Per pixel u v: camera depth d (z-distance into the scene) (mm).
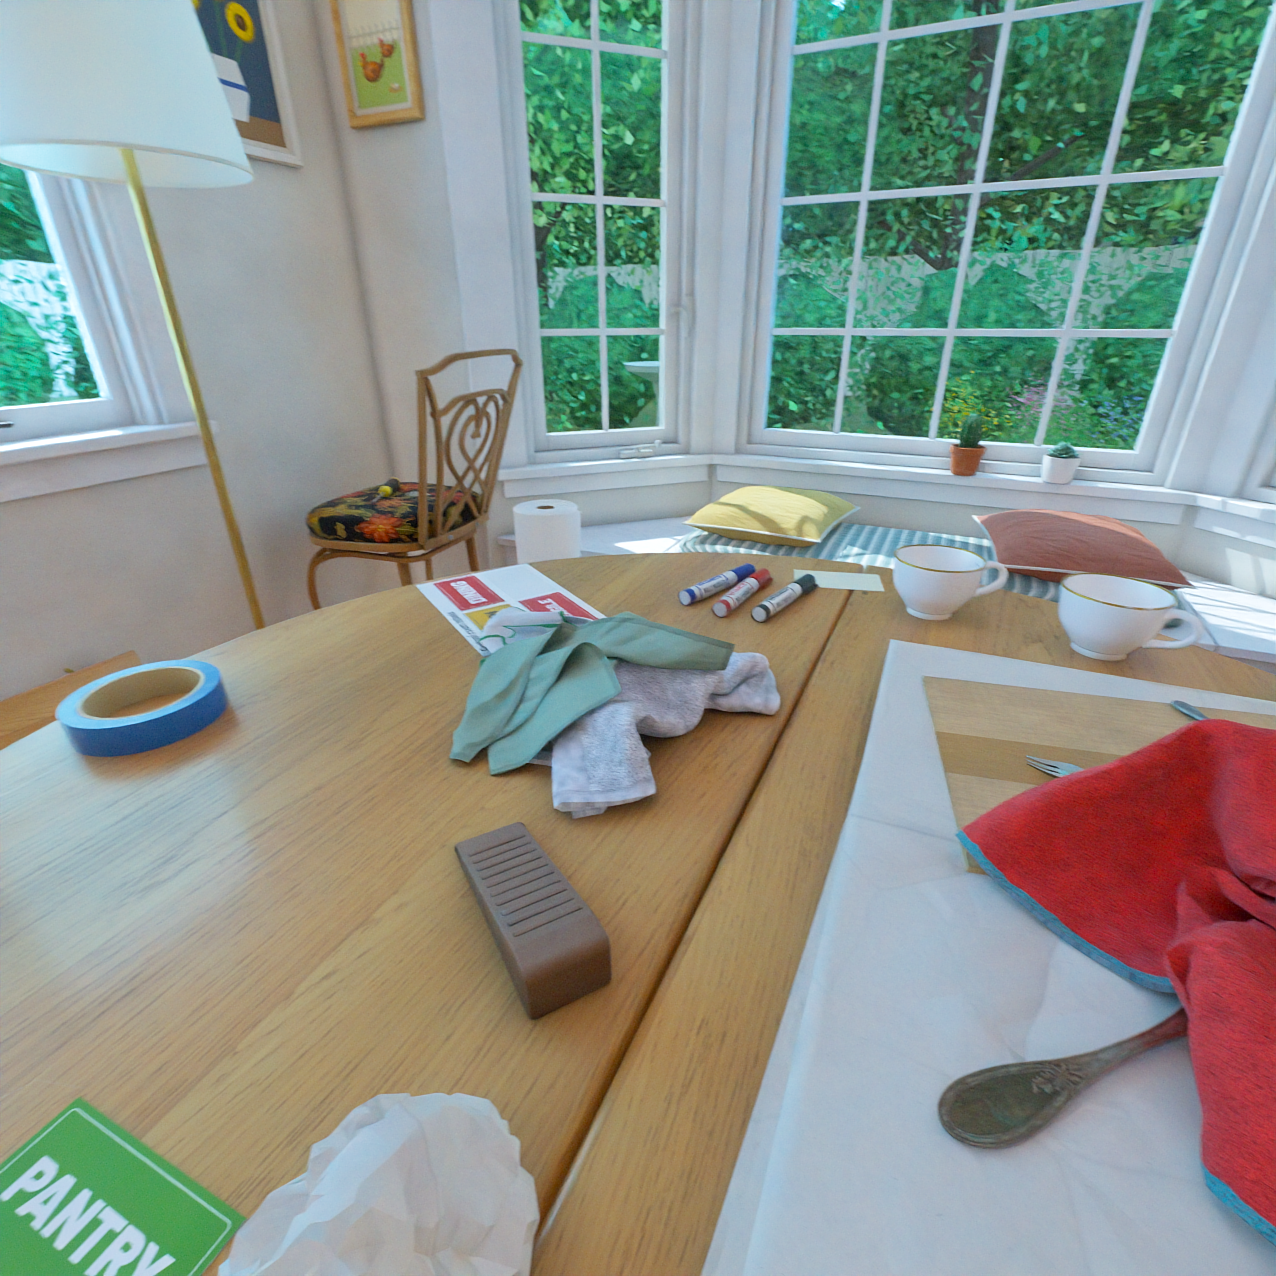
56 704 1325
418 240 1770
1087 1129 237
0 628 1300
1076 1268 202
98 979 316
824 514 1748
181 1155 250
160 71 1038
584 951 297
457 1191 198
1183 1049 262
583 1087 272
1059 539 1478
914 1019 274
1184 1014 266
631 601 734
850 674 583
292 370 1755
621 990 310
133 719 477
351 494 1789
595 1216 232
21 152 1162
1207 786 325
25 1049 286
